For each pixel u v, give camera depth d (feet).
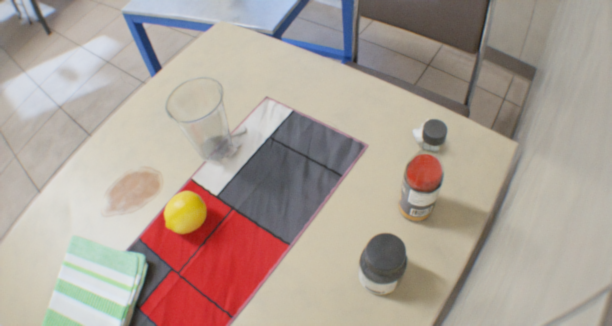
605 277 0.291
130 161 2.301
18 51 8.056
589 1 1.143
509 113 5.326
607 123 0.509
